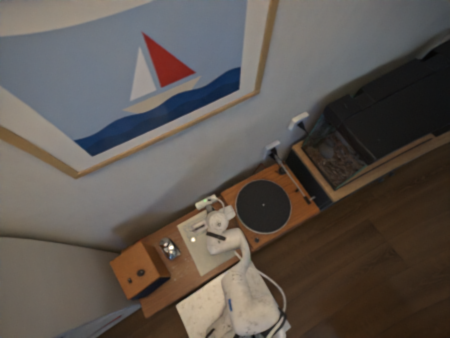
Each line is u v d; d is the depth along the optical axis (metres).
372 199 2.132
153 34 0.476
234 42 0.593
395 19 0.942
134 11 0.430
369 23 0.871
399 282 1.915
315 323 1.815
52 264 0.920
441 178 2.197
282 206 1.378
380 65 1.210
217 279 1.363
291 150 1.557
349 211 2.096
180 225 1.439
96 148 0.660
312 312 1.837
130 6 0.422
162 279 1.168
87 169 0.711
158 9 0.445
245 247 0.898
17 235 0.866
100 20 0.418
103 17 0.417
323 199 1.497
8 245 0.803
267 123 1.103
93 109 0.550
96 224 1.085
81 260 1.101
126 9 0.422
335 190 1.390
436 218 2.081
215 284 1.354
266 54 0.681
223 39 0.569
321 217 2.078
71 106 0.519
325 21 0.738
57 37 0.413
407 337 1.810
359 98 1.135
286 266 1.943
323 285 1.898
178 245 1.400
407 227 2.053
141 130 0.688
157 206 1.266
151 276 1.112
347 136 1.106
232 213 1.092
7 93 0.453
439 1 1.014
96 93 0.521
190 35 0.517
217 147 1.049
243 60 0.660
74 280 0.990
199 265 1.362
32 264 0.842
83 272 1.071
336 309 1.846
